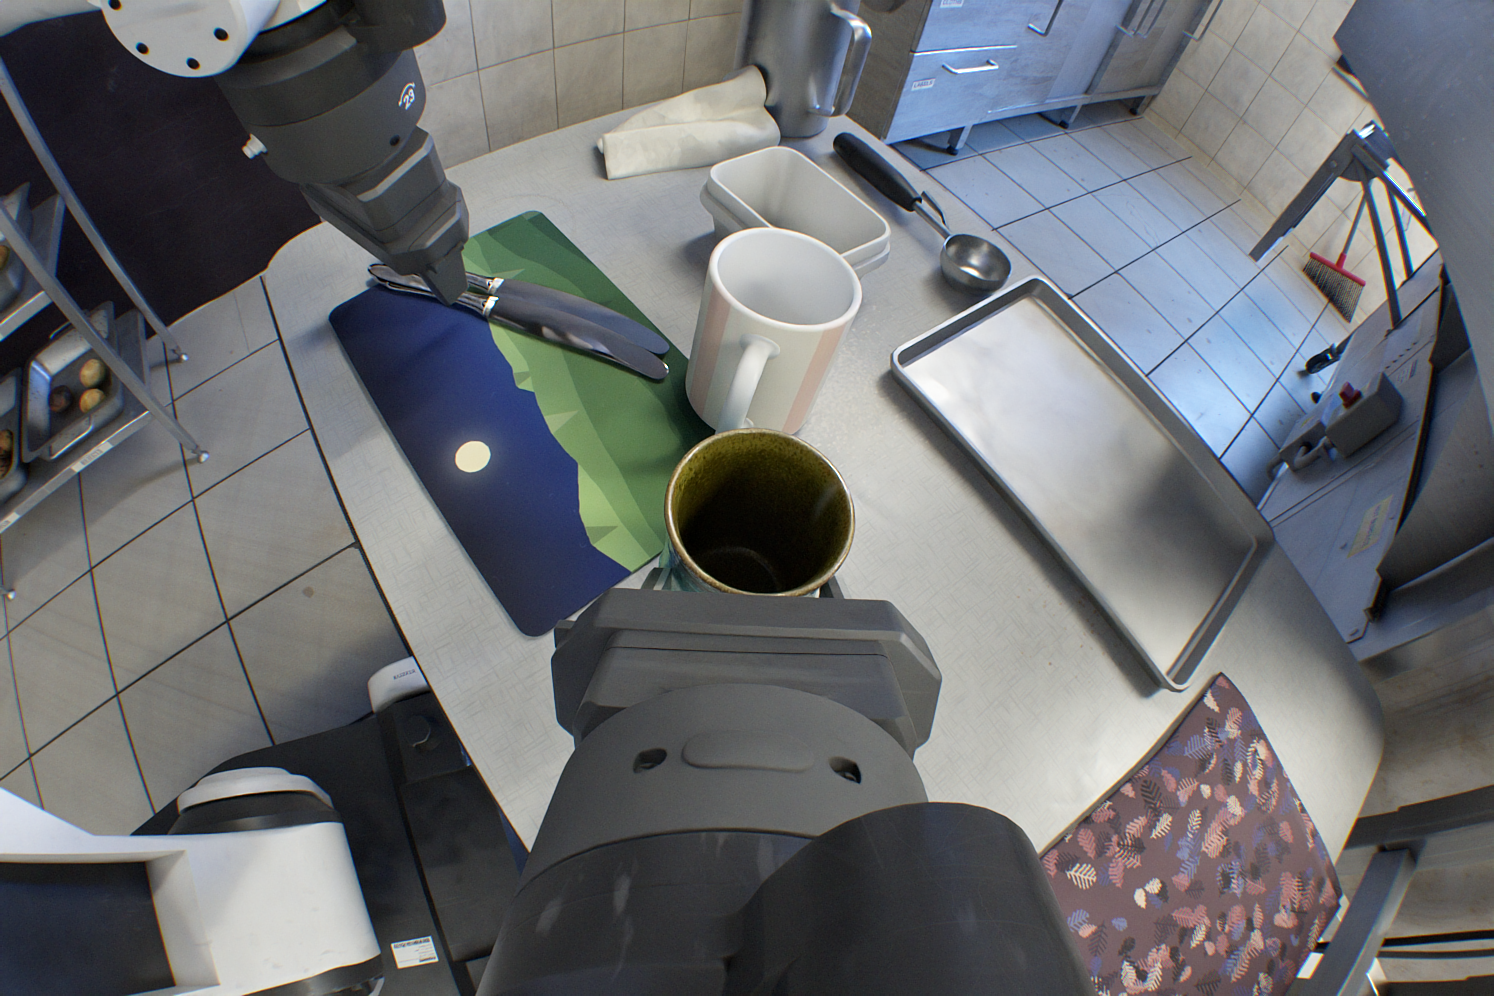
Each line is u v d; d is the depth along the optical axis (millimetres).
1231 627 385
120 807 795
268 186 1165
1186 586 392
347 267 432
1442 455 341
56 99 650
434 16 195
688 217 487
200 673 932
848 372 434
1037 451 423
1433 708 340
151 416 937
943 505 397
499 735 309
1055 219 1774
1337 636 394
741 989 61
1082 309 1595
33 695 831
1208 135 2148
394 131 245
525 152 509
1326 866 306
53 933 187
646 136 490
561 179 495
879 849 61
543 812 295
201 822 319
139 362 966
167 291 1166
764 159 444
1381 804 408
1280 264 1992
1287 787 326
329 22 181
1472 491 322
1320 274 1945
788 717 118
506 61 1315
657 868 83
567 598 340
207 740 885
